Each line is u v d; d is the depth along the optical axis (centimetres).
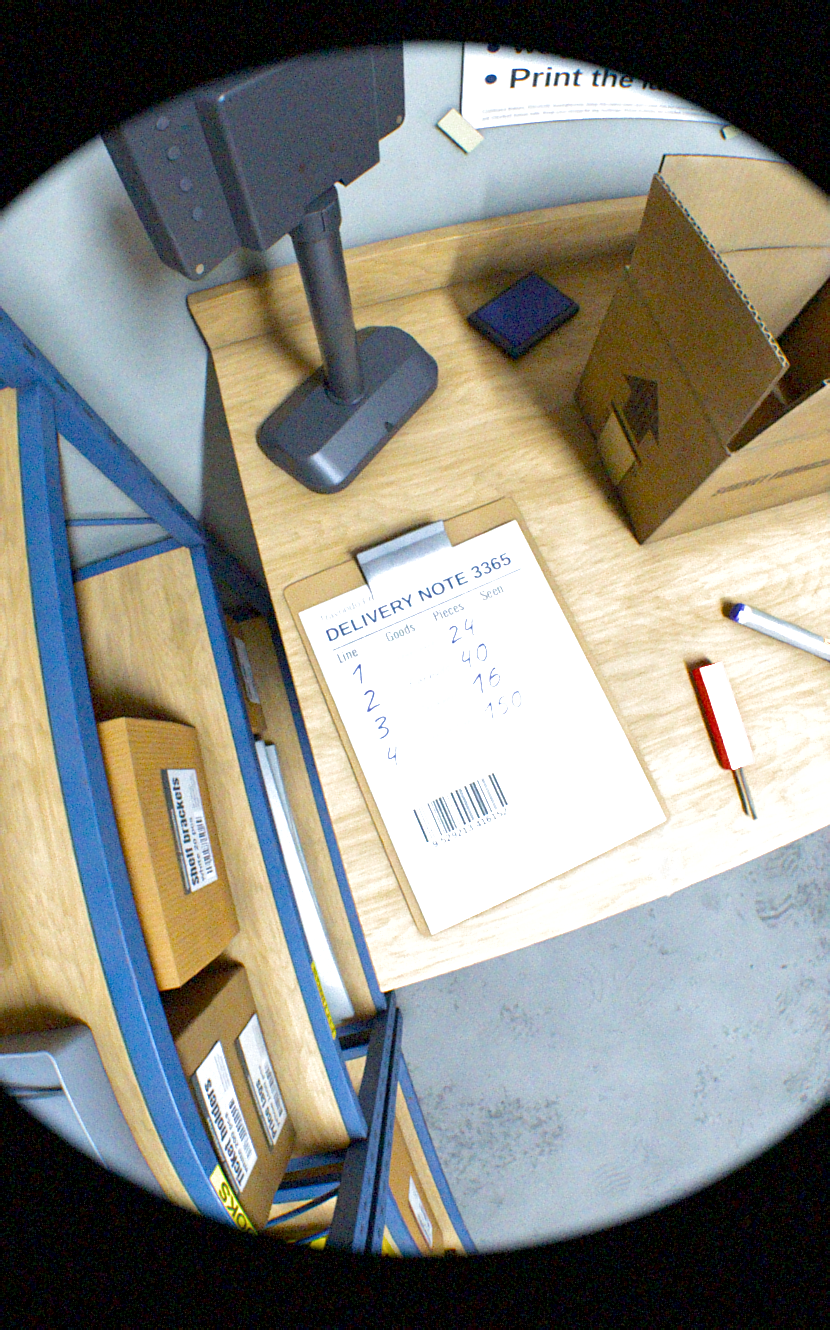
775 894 121.9
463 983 118.9
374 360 47.2
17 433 42.3
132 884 53.6
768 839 41.8
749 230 33.6
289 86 20.6
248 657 121.3
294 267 46.6
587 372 45.9
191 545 82.0
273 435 46.1
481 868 41.2
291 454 45.4
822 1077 111.2
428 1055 115.5
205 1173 30.9
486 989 118.6
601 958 119.7
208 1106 47.3
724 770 43.0
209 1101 47.9
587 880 41.4
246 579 102.9
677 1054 114.6
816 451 35.6
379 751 43.1
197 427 64.8
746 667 44.7
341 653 44.8
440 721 43.6
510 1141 110.9
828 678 44.5
